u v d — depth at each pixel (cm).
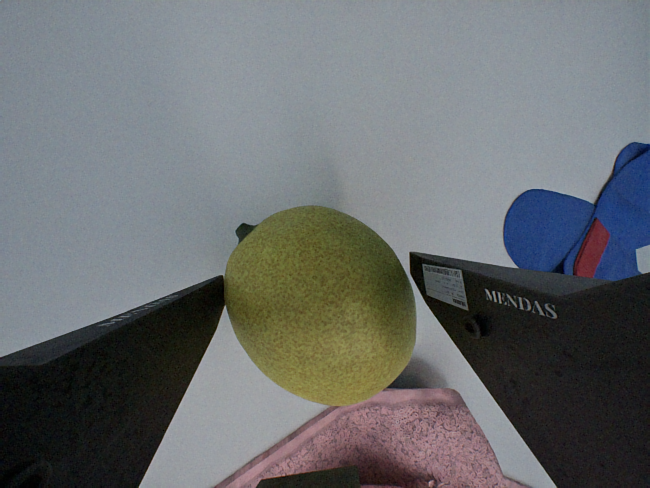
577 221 22.9
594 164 23.5
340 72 13.6
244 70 11.8
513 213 19.6
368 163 14.7
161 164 10.9
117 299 10.8
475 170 18.0
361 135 14.4
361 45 13.9
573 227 22.7
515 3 17.8
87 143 10.0
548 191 21.1
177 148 11.1
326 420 14.8
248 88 11.9
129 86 10.3
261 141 12.4
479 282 6.0
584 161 22.8
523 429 5.4
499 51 17.7
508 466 22.9
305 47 12.7
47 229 9.8
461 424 13.5
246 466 13.6
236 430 13.3
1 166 9.2
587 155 22.9
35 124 9.4
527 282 5.0
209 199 11.8
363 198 14.8
